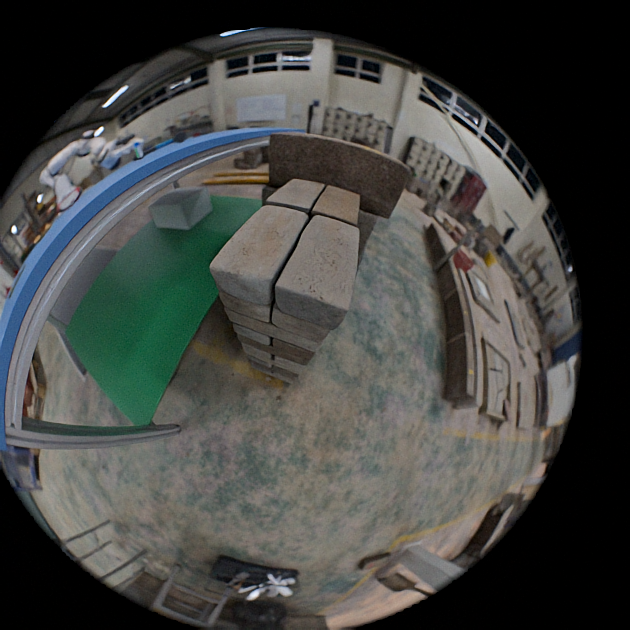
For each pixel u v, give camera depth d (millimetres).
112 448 630
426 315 1055
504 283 1611
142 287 814
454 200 2417
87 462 524
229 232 986
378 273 1190
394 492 582
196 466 670
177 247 941
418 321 1030
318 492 629
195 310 752
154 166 182
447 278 1076
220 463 688
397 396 827
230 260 238
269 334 389
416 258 1331
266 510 584
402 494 565
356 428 767
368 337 972
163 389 606
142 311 750
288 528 530
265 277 227
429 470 605
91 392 757
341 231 277
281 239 260
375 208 424
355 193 376
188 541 427
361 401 824
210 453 706
